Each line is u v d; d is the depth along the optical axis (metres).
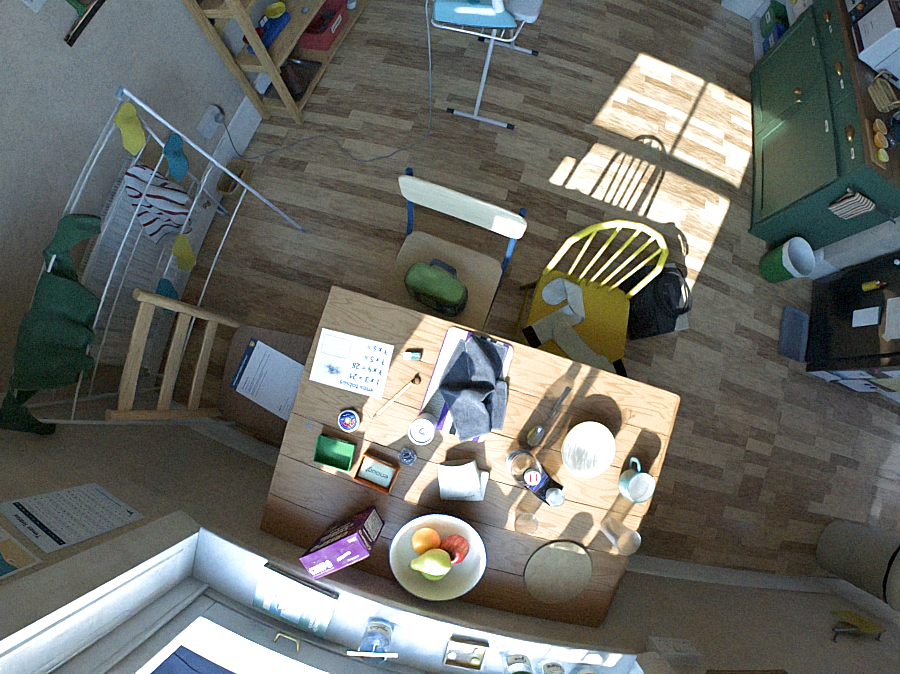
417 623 0.794
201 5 1.160
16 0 0.561
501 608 0.956
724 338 1.804
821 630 0.999
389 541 0.980
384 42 2.013
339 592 0.802
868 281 1.396
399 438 1.014
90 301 0.911
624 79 1.990
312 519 0.985
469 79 1.975
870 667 0.723
